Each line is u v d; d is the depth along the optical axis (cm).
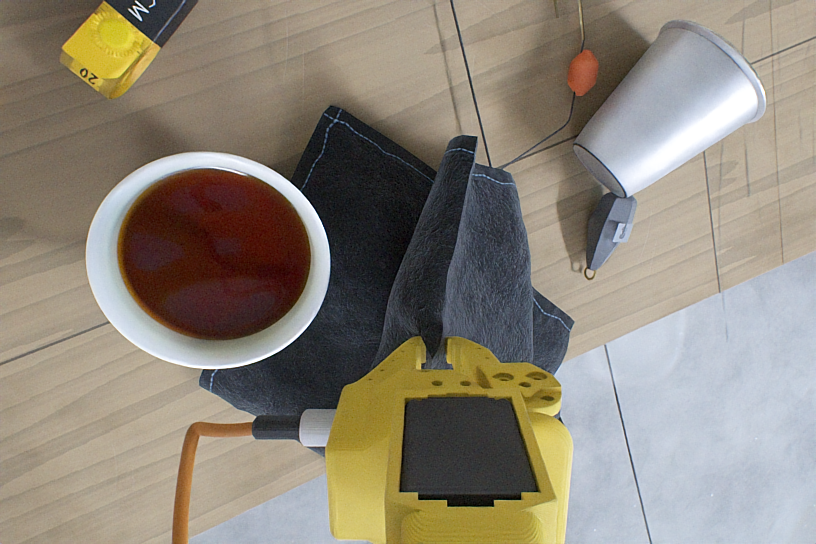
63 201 24.8
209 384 28.0
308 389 28.1
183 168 20.6
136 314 22.0
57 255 25.4
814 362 172.6
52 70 23.3
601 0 28.5
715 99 25.2
